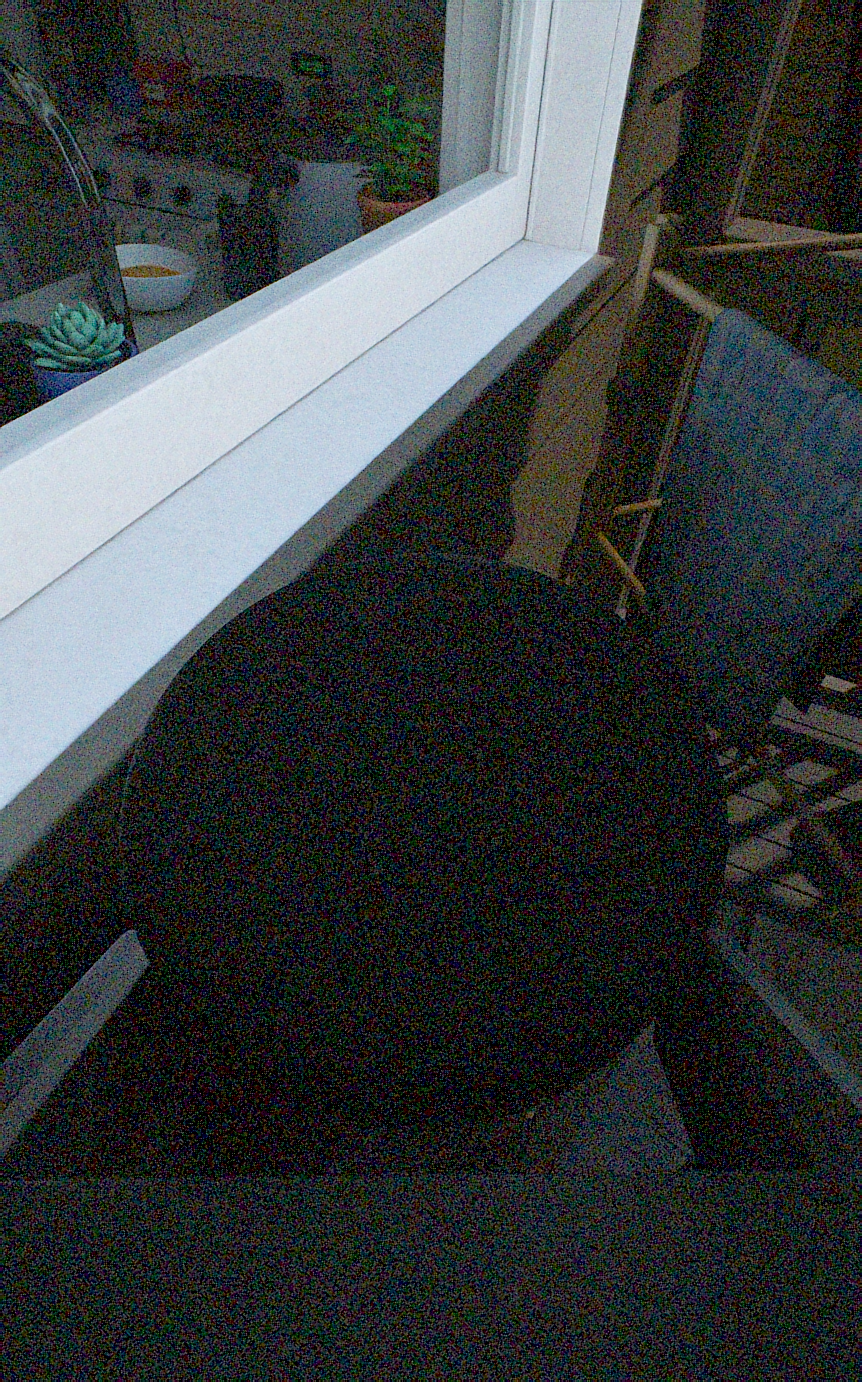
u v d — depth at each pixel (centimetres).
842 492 57.2
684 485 75.0
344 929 9.2
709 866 9.7
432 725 10.8
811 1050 8.2
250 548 44.8
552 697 11.0
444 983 8.9
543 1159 42.8
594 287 81.0
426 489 64.8
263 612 11.9
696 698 76.2
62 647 38.4
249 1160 40.7
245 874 9.6
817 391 58.1
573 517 135.5
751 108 111.8
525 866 9.7
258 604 12.1
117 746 34.2
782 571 62.8
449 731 10.7
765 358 62.5
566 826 10.0
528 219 86.6
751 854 157.9
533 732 10.7
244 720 10.8
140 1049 9.7
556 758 10.5
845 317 125.3
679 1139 43.8
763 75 109.1
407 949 9.1
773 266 121.6
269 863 9.7
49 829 31.2
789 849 160.0
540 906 9.4
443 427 56.2
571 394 101.4
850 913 65.2
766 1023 8.7
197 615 40.5
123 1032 9.2
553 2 73.6
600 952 9.1
